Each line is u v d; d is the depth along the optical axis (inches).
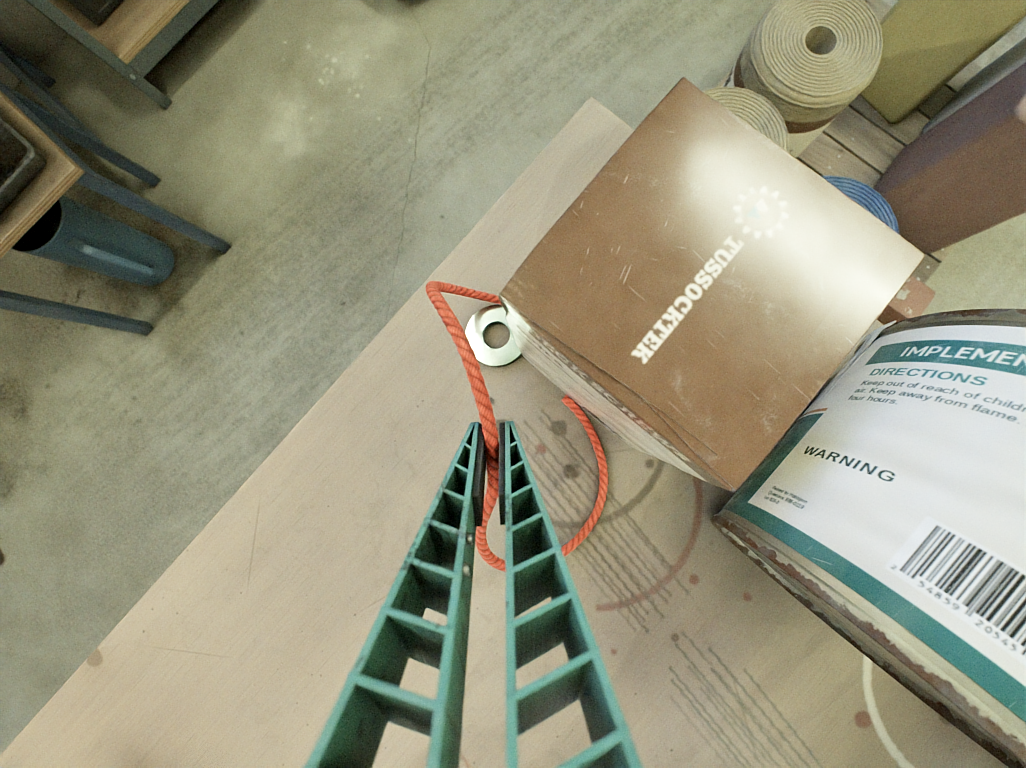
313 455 7.72
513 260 7.87
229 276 38.77
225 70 40.50
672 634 7.22
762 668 7.11
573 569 7.37
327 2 40.66
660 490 7.42
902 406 4.56
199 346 38.33
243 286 38.64
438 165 38.84
